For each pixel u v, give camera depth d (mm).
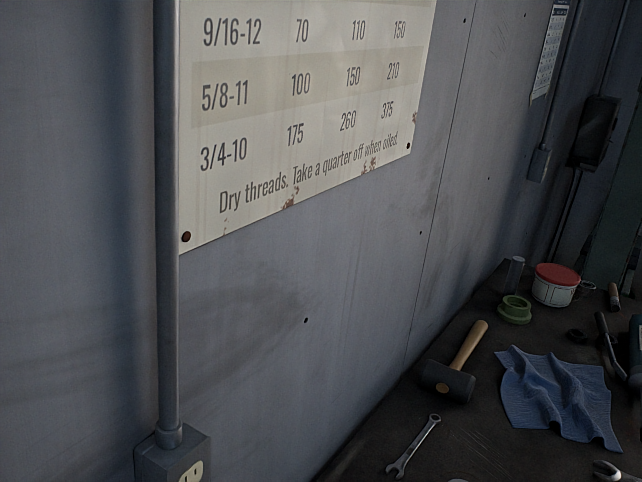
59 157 369
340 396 966
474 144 1196
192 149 466
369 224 845
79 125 375
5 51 318
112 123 397
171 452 525
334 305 826
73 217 393
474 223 1413
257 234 597
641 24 2850
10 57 322
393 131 802
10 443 405
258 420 731
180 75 430
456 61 950
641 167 1804
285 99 556
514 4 1138
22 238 364
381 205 862
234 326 613
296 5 524
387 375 1169
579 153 2616
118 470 519
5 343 376
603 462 1024
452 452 1021
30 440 420
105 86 382
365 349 1002
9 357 382
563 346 1383
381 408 1109
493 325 1439
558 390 1213
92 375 454
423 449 1021
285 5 511
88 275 420
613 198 1876
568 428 1110
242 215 554
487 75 1126
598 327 1433
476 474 979
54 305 402
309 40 559
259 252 611
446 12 849
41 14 329
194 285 532
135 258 456
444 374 1142
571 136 2480
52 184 371
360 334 957
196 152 471
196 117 458
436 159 1015
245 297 614
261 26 492
